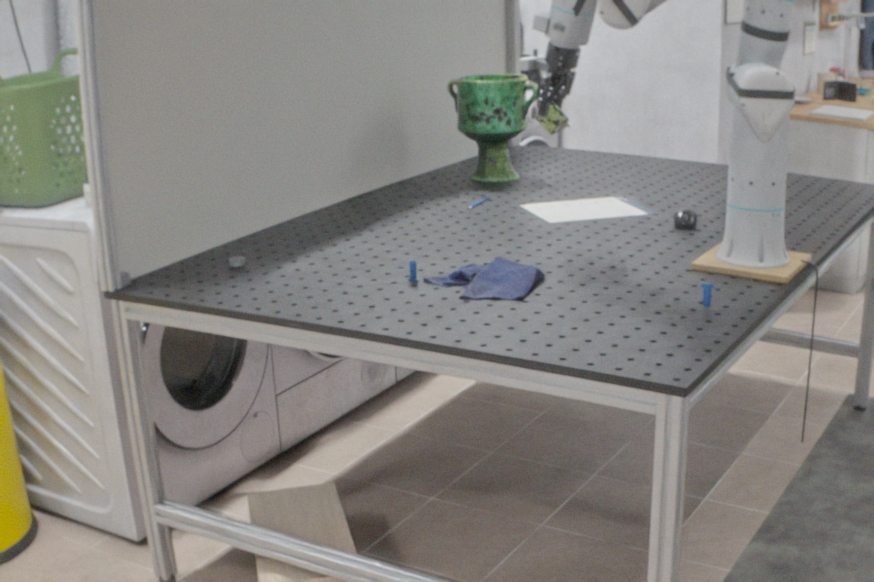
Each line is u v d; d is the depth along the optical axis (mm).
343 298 2189
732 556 2735
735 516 2918
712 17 3935
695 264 2349
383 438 3369
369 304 2151
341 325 2041
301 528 2589
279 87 2657
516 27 3566
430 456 3255
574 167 3384
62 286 2537
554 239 2582
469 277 2248
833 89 4991
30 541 2785
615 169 3358
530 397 3646
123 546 2787
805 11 4951
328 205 3136
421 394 3677
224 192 2576
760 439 3348
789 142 4552
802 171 4578
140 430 2430
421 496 3031
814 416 3504
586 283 2262
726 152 4244
